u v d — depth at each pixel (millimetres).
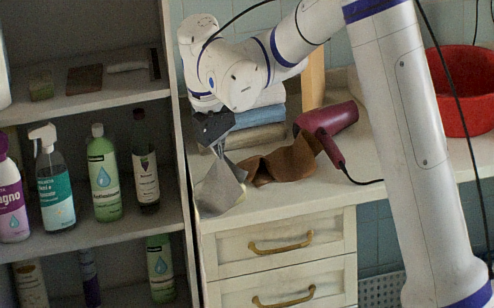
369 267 2951
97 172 2370
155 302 2688
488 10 2687
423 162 1374
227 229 2156
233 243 2226
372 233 2905
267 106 2405
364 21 1368
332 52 2649
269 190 2227
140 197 2425
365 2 1361
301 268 2278
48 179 2338
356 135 2417
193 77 1979
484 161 2238
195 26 1957
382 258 2948
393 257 2954
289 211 2167
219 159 2159
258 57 1894
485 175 2229
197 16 1984
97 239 2370
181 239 2767
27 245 2374
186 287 2751
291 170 2292
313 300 2321
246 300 2294
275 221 2215
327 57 2652
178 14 2525
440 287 1384
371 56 1375
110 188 2392
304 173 2249
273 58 1904
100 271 2758
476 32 2664
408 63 1365
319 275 2305
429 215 1382
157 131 2622
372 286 2916
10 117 2206
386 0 1354
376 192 2190
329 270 2296
